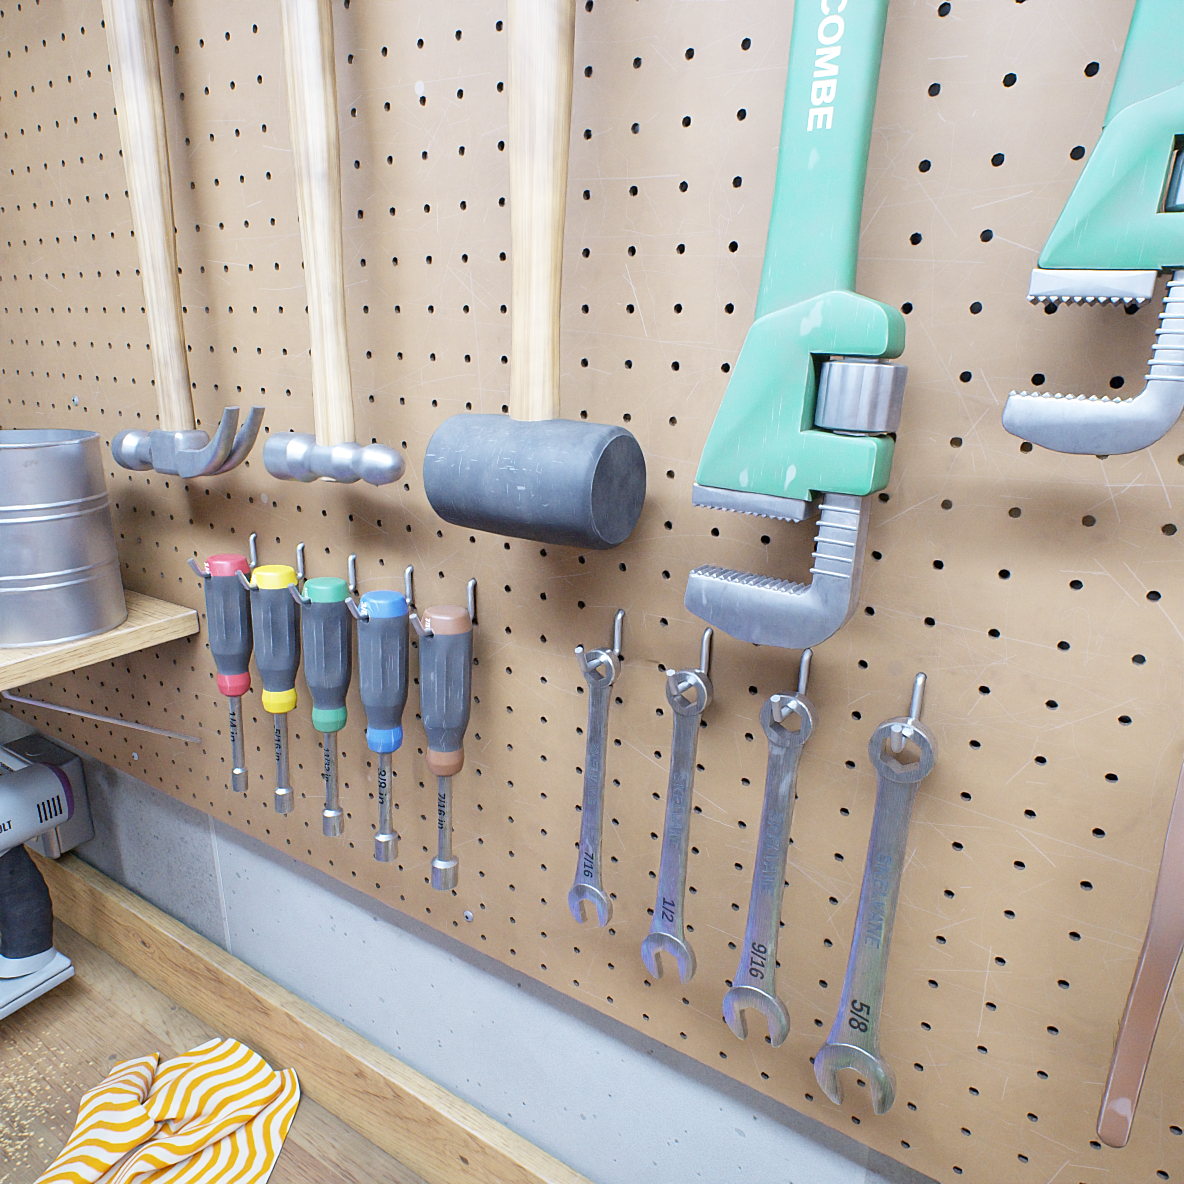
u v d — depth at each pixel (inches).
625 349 15.69
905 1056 16.22
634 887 18.92
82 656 22.97
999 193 11.89
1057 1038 14.50
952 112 11.96
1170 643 12.13
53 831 34.61
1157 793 12.71
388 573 20.73
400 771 22.41
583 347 16.16
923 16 11.86
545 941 20.98
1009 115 11.60
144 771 30.38
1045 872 13.91
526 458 14.20
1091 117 11.13
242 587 22.53
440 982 25.49
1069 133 11.30
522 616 18.71
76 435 24.27
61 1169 26.32
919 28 11.92
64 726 33.05
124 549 27.24
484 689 19.93
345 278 19.05
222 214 20.74
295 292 20.04
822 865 16.16
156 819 32.96
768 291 12.37
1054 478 12.41
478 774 20.82
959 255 12.35
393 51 16.82
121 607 24.36
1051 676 13.11
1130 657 12.45
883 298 13.06
